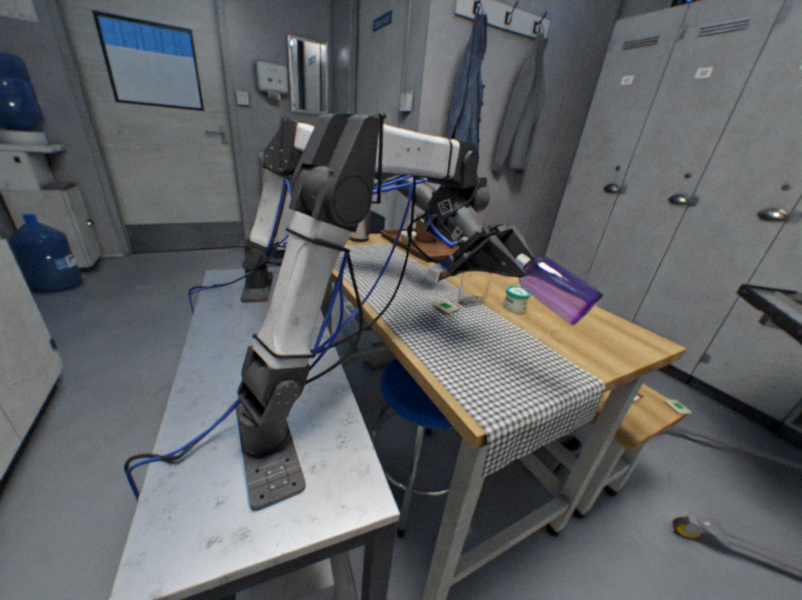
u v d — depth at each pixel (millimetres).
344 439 512
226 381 607
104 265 2645
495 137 2194
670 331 1830
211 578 343
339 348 1879
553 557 996
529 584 929
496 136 2194
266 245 878
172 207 2909
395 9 2047
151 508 400
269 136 2966
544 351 661
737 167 1507
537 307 848
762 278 1487
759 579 987
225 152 2912
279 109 2911
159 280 2480
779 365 1479
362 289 860
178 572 345
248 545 373
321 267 415
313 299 426
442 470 1231
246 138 2893
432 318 748
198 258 2941
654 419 968
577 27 2117
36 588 837
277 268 1116
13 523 963
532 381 573
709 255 1638
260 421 424
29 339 1212
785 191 1391
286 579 692
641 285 1925
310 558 392
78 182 2521
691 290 1721
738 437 1503
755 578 989
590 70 2314
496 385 555
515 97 2049
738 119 1482
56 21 2136
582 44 2190
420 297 843
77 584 851
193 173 2872
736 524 1134
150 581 337
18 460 1135
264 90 2697
